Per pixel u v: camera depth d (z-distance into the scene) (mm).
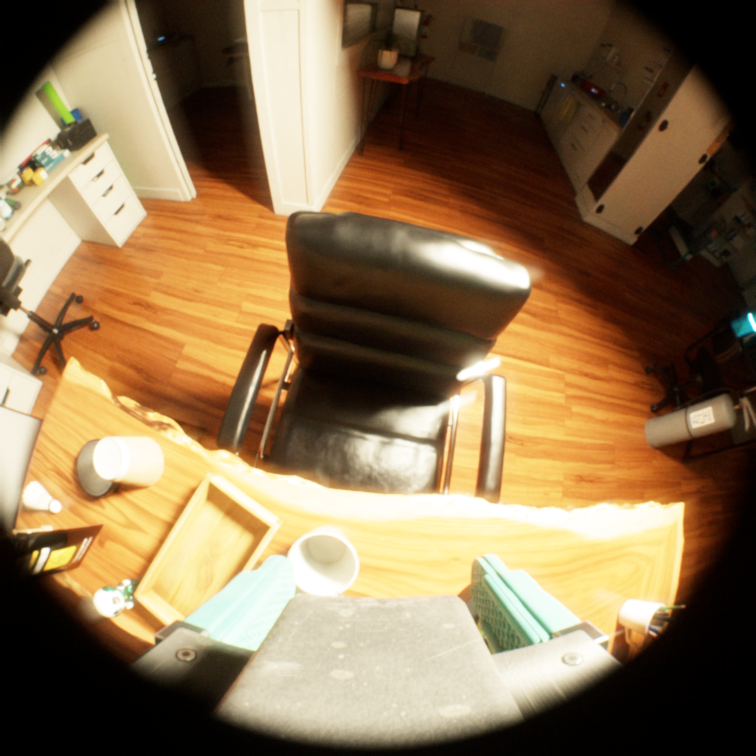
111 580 301
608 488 1174
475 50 3044
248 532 403
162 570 335
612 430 1338
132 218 1597
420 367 703
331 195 1937
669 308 1929
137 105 1097
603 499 1144
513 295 481
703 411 946
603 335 1652
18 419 479
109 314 1336
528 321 1619
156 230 1661
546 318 1648
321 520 439
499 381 680
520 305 497
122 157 1455
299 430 747
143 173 1593
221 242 1651
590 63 2614
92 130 1022
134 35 737
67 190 1073
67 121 950
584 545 431
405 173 2166
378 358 705
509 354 1500
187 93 2858
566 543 435
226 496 426
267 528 412
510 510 474
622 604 349
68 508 343
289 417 784
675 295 2046
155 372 1234
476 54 3229
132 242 1596
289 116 1180
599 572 397
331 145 1671
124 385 1174
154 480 413
